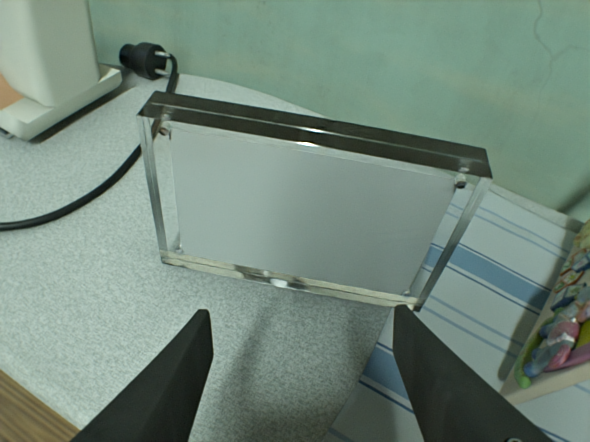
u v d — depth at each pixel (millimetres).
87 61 375
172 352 98
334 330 283
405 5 433
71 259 295
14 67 340
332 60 508
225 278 301
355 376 262
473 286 321
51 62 341
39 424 996
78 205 324
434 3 419
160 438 76
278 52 535
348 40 484
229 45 561
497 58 422
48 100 357
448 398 79
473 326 297
